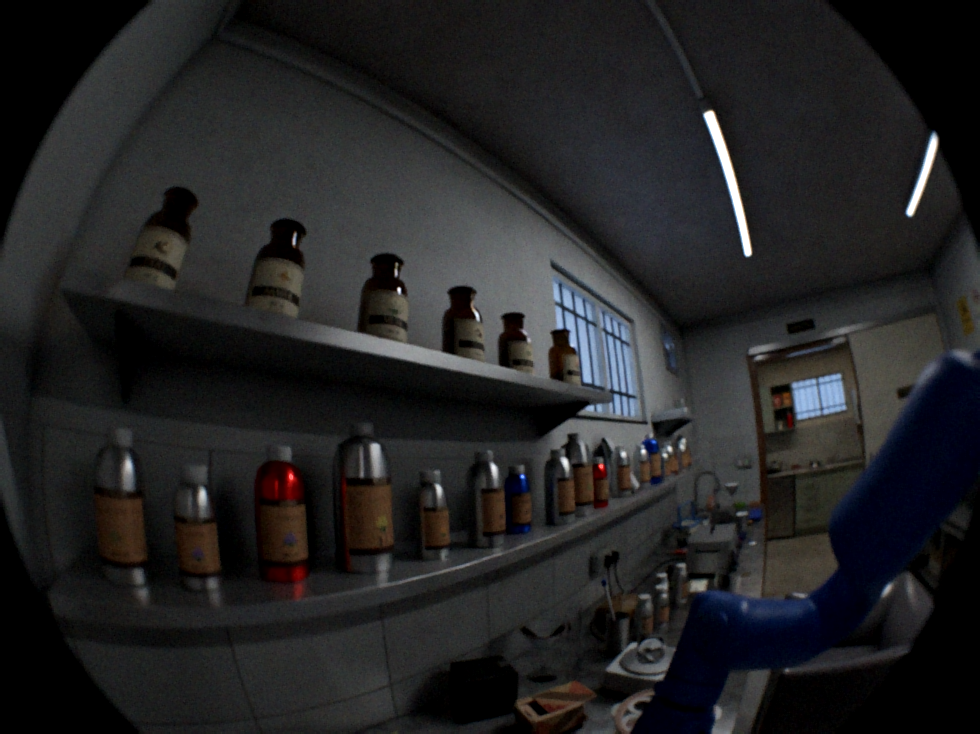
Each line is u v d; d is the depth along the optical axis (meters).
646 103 0.880
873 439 1.634
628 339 1.938
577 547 1.109
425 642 0.620
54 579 0.156
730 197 1.281
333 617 0.501
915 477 0.093
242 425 0.475
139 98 0.268
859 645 0.567
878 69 0.321
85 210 0.268
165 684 0.230
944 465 0.073
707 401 2.785
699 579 1.151
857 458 2.978
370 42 0.659
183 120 0.397
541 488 1.014
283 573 0.354
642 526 1.583
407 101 0.884
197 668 0.289
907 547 0.089
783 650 0.171
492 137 1.080
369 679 0.502
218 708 0.276
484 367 0.615
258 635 0.392
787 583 2.105
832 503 2.885
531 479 0.986
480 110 0.958
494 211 1.102
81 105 0.121
